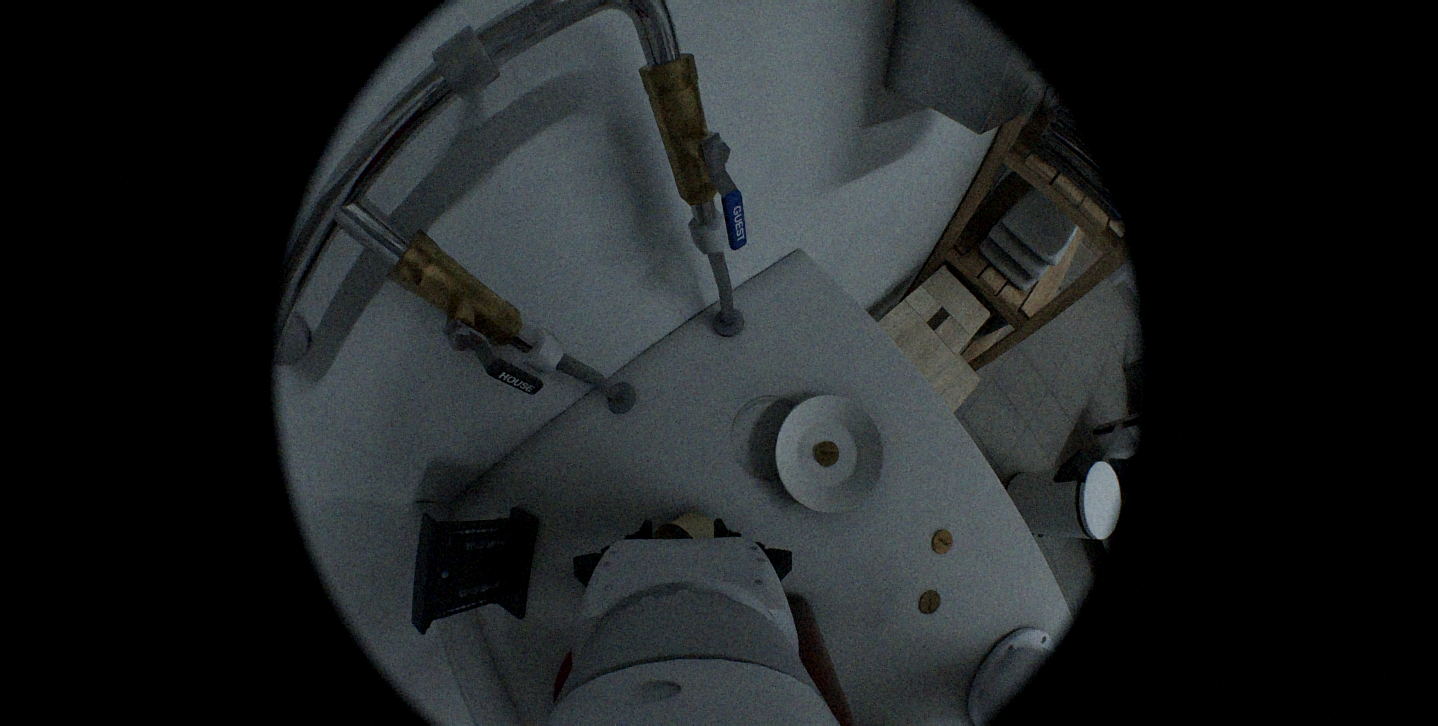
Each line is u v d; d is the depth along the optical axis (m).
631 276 0.247
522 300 0.197
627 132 0.147
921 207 0.475
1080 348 0.864
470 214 0.128
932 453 0.233
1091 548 0.535
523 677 0.215
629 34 0.100
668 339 0.343
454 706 0.144
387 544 0.204
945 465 0.225
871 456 0.233
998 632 0.144
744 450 0.277
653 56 0.087
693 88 0.102
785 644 0.057
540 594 0.256
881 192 0.354
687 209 0.223
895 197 0.387
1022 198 0.507
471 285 0.120
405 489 0.245
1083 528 0.392
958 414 0.978
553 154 0.133
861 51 0.156
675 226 0.231
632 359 0.347
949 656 0.152
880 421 0.257
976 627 0.155
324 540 0.127
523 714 0.192
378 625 0.135
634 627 0.054
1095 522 0.362
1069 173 0.294
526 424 0.315
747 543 0.154
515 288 0.185
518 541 0.276
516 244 0.162
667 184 0.194
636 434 0.307
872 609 0.194
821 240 0.374
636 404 0.320
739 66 0.141
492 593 0.234
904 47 0.147
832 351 0.295
